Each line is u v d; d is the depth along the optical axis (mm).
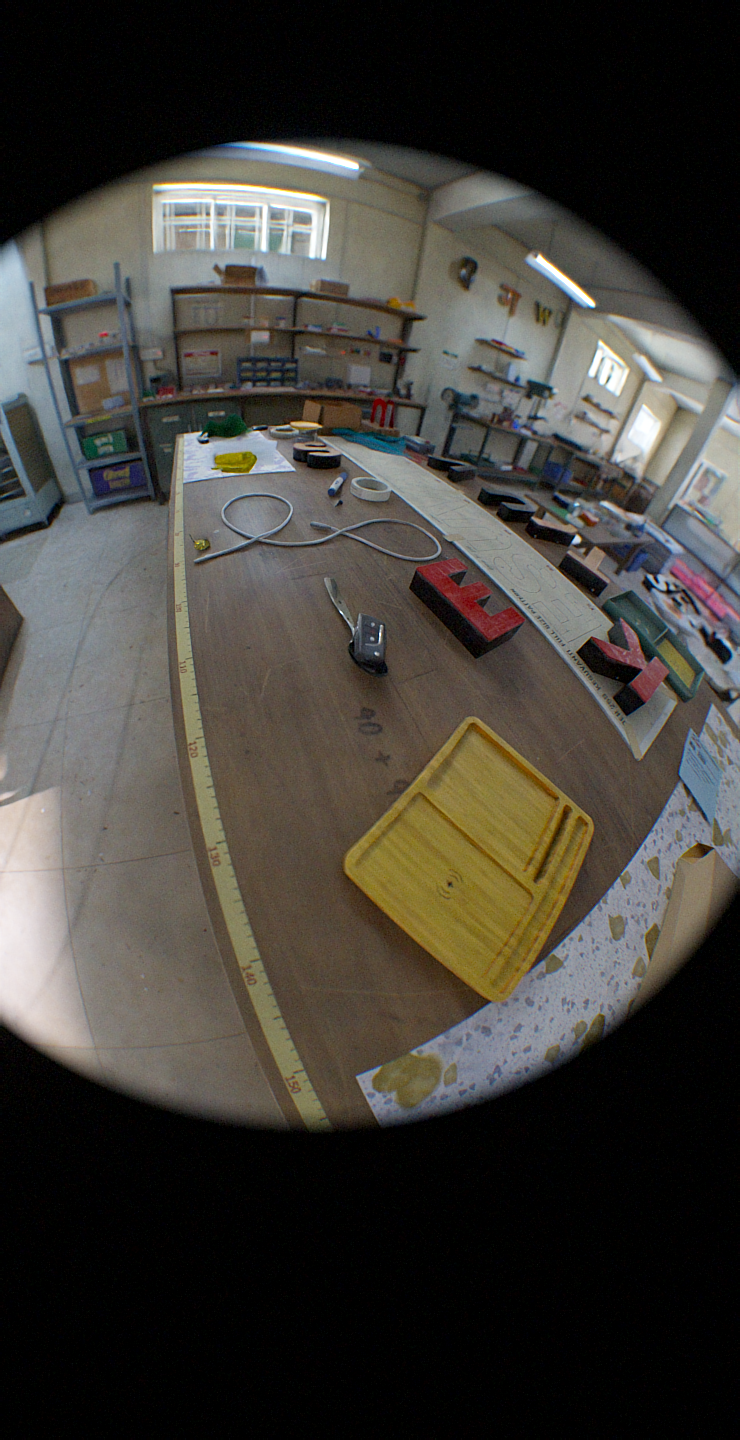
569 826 207
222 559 461
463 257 1544
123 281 1212
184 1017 446
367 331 2086
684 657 398
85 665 1203
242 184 862
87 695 1108
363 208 1151
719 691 1031
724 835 168
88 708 1070
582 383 2860
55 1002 370
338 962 157
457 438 3267
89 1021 364
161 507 2229
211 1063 357
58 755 920
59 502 2245
